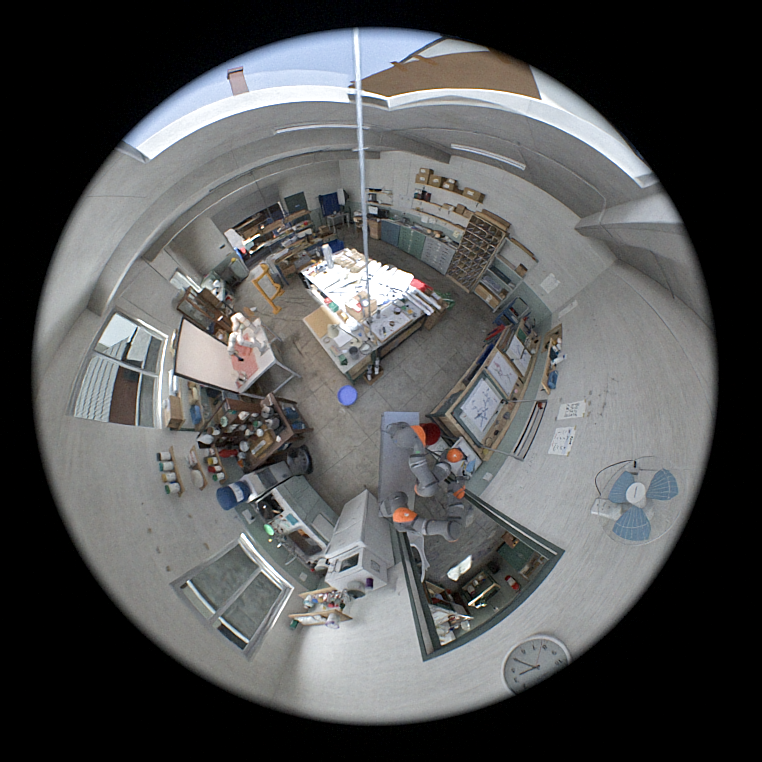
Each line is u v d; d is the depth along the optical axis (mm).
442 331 2763
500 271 2295
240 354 1721
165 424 569
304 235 2601
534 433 898
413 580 502
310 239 2818
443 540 1544
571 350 869
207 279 2159
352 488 1945
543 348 1544
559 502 270
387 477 1280
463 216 1828
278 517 1098
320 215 3824
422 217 2695
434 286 3184
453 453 983
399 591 414
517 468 811
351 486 1956
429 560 1390
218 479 829
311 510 1408
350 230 4394
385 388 2429
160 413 547
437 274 3361
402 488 1240
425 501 1848
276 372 2525
